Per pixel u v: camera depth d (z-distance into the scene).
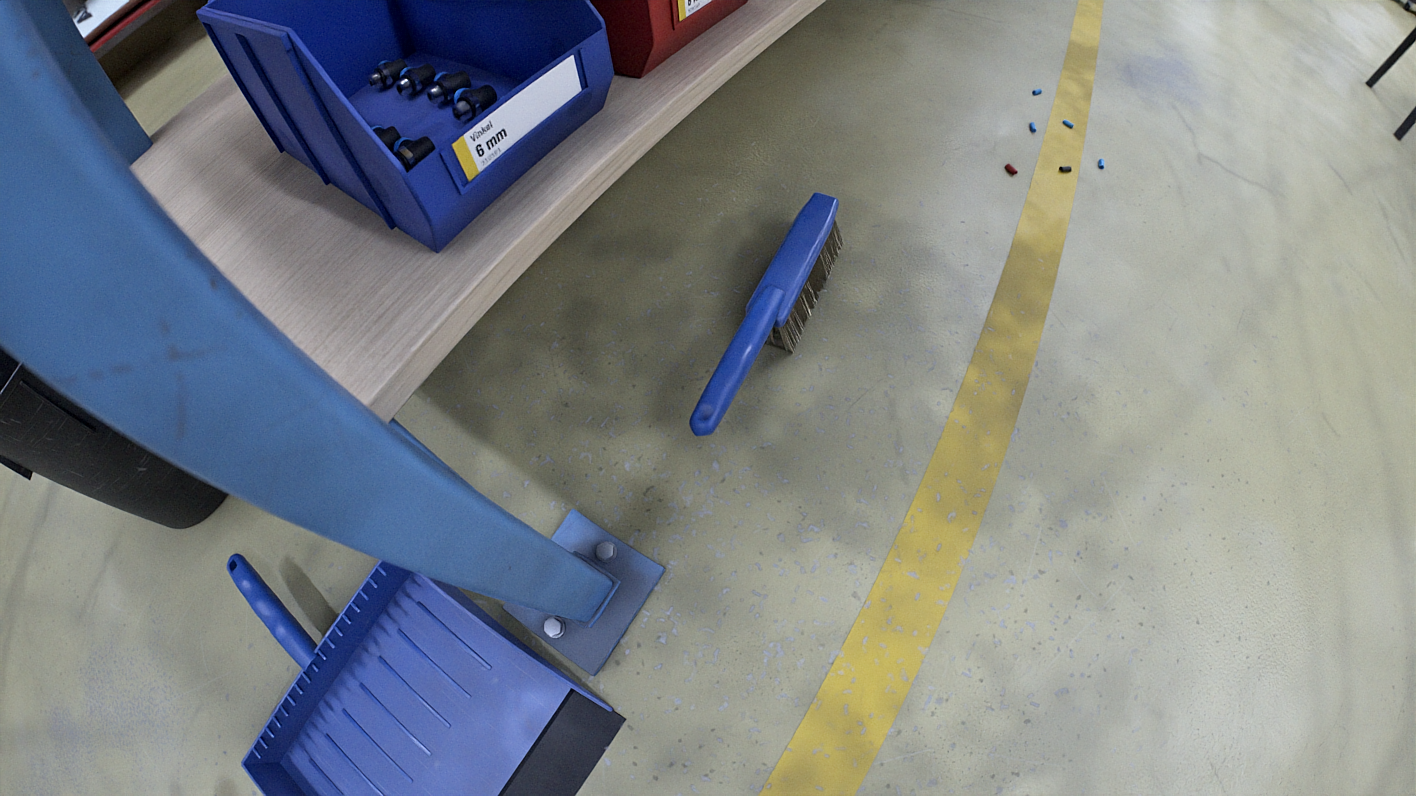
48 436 0.204
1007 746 0.314
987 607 0.379
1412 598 0.321
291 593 0.352
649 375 0.498
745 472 0.447
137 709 0.244
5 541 0.280
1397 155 0.841
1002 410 0.480
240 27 0.187
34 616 0.247
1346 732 0.262
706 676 0.351
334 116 0.206
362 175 0.240
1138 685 0.330
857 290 0.558
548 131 0.288
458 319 0.252
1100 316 0.543
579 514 0.413
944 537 0.414
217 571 0.348
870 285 0.562
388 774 0.277
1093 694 0.331
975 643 0.363
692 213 0.618
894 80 0.792
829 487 0.440
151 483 0.306
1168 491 0.427
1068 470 0.445
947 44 0.872
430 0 0.333
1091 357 0.513
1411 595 0.324
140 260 0.063
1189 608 0.363
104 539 0.334
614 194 0.636
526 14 0.301
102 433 0.252
